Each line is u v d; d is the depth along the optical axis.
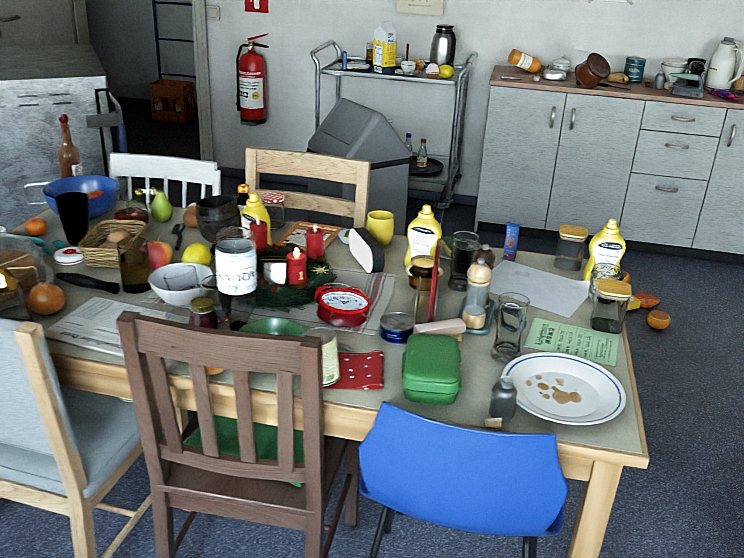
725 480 2.404
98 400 1.871
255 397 1.513
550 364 1.622
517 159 3.938
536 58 3.978
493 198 4.065
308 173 2.313
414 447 1.405
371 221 2.137
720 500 2.318
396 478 1.475
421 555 2.071
